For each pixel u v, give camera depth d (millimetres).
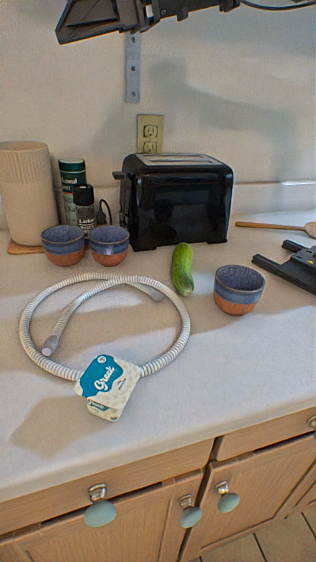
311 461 675
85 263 638
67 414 349
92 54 625
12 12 554
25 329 443
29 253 655
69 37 310
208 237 726
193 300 552
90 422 343
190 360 431
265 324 508
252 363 433
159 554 706
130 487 426
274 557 933
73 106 666
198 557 921
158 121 733
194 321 503
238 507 703
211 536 783
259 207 956
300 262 637
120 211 753
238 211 939
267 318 522
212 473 502
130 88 676
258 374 417
